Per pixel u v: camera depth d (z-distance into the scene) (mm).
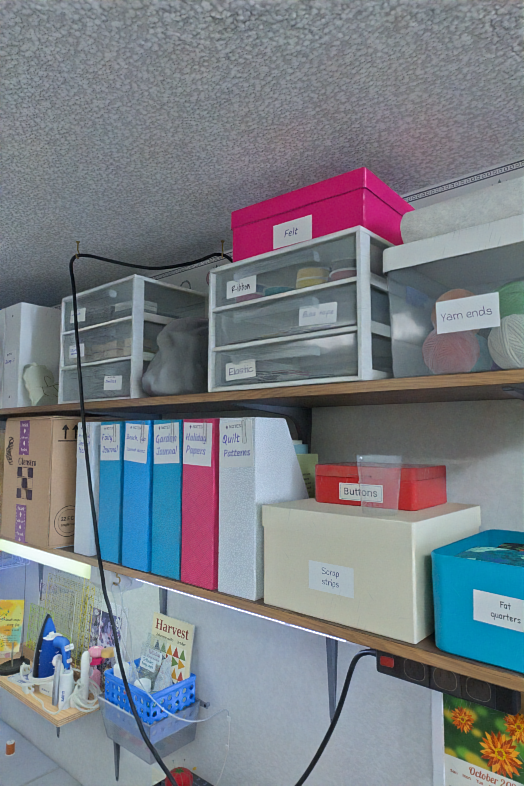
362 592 811
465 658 706
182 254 1495
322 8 636
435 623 742
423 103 816
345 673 1138
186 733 1377
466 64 731
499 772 914
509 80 763
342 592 833
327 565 854
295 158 978
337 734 1141
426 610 781
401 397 917
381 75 753
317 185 950
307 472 1137
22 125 877
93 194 1126
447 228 778
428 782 1007
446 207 780
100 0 625
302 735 1199
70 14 646
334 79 762
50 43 694
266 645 1284
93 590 1765
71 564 1404
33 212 1217
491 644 684
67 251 1473
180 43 693
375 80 764
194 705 1385
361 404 1116
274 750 1248
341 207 920
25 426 1486
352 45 696
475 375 712
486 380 703
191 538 1064
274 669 1263
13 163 999
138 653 1604
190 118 856
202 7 635
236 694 1337
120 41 690
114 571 1221
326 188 938
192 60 724
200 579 1040
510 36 679
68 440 1427
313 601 868
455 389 762
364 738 1099
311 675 1194
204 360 1224
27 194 1127
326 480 982
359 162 992
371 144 931
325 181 940
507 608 673
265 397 954
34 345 1673
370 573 804
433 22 657
